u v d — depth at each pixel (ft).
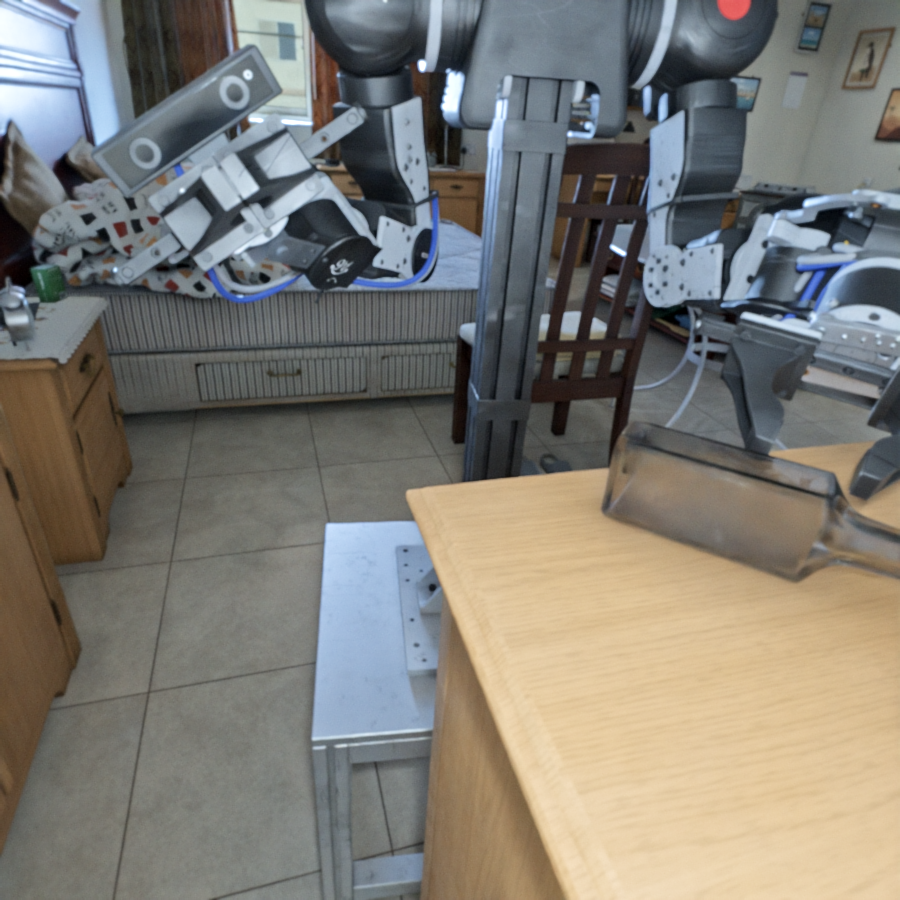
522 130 1.808
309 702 4.114
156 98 14.243
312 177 1.138
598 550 0.989
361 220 1.828
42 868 3.138
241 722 3.949
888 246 1.232
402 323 7.808
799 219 1.465
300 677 4.290
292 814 3.456
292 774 3.663
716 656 0.803
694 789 0.638
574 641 0.811
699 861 0.575
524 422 2.311
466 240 10.801
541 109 1.792
